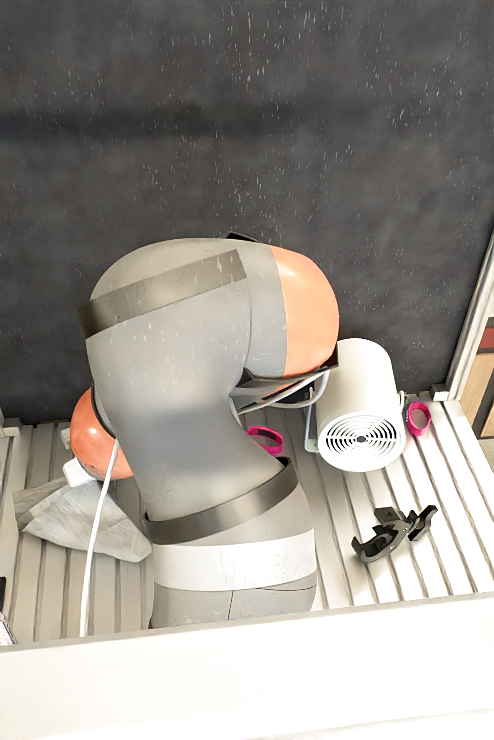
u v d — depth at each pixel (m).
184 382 0.517
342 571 1.172
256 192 1.079
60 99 0.943
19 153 0.991
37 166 1.008
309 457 1.332
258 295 0.537
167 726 0.062
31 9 0.862
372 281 1.236
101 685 0.065
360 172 1.080
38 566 1.156
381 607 0.071
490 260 1.202
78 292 1.174
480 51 0.972
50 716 0.063
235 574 0.509
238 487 0.518
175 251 0.536
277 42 0.924
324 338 0.576
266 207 1.100
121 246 1.118
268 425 1.390
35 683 0.065
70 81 0.928
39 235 1.089
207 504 0.514
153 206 1.076
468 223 1.176
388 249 1.193
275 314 0.542
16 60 0.902
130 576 1.146
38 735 0.062
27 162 1.002
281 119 1.001
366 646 0.068
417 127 1.040
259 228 1.126
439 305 1.300
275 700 0.064
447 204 1.145
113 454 0.692
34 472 1.296
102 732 0.062
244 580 0.509
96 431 0.851
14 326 1.209
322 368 0.642
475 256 1.226
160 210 1.083
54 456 1.339
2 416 1.345
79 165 1.013
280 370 0.568
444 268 1.239
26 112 0.951
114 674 0.065
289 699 0.064
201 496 0.514
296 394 1.424
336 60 0.955
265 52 0.932
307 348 0.566
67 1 0.860
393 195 1.117
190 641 0.068
